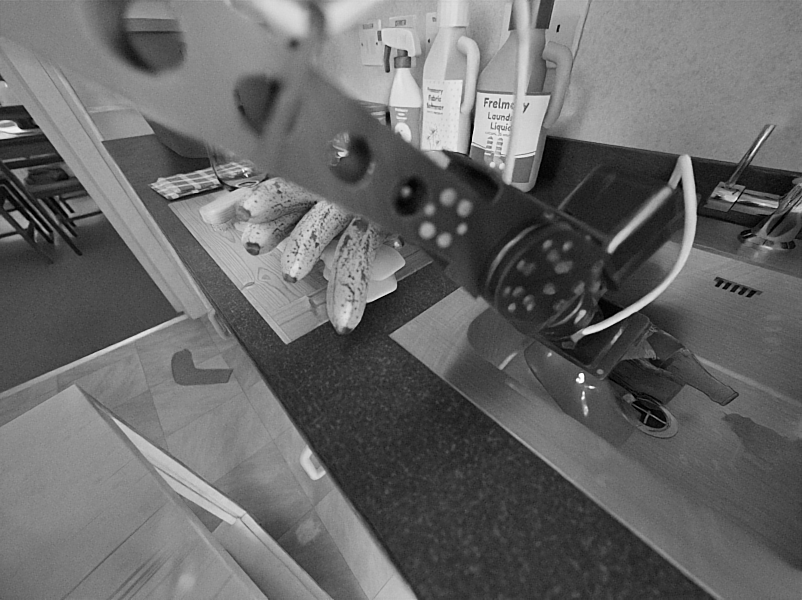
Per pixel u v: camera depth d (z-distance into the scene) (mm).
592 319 241
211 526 916
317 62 930
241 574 296
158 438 1131
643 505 162
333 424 204
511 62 419
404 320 281
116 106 1019
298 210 328
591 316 235
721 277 362
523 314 174
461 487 173
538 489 171
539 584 141
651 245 198
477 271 158
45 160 1893
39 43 59
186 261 372
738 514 278
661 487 169
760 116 371
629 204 179
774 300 337
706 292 378
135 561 281
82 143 1069
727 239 380
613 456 183
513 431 195
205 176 599
